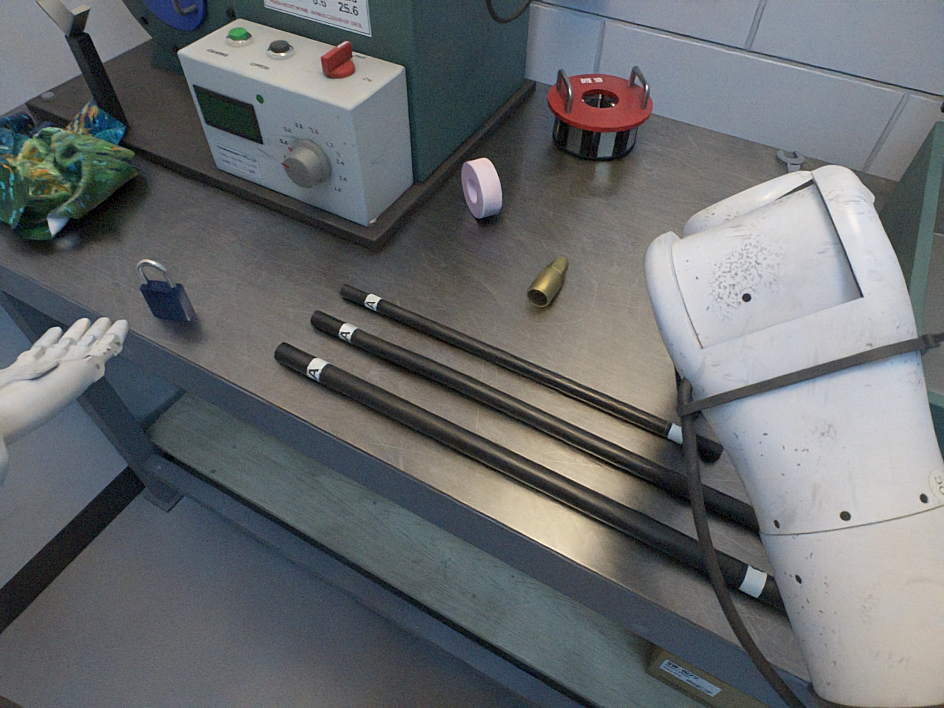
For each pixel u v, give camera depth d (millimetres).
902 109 810
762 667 295
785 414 265
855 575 245
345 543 1251
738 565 495
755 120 907
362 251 754
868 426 251
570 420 604
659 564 515
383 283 719
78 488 1363
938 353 643
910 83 787
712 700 1042
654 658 1060
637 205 818
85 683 1264
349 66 678
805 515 260
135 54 1027
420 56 696
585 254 756
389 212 776
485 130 898
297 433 642
